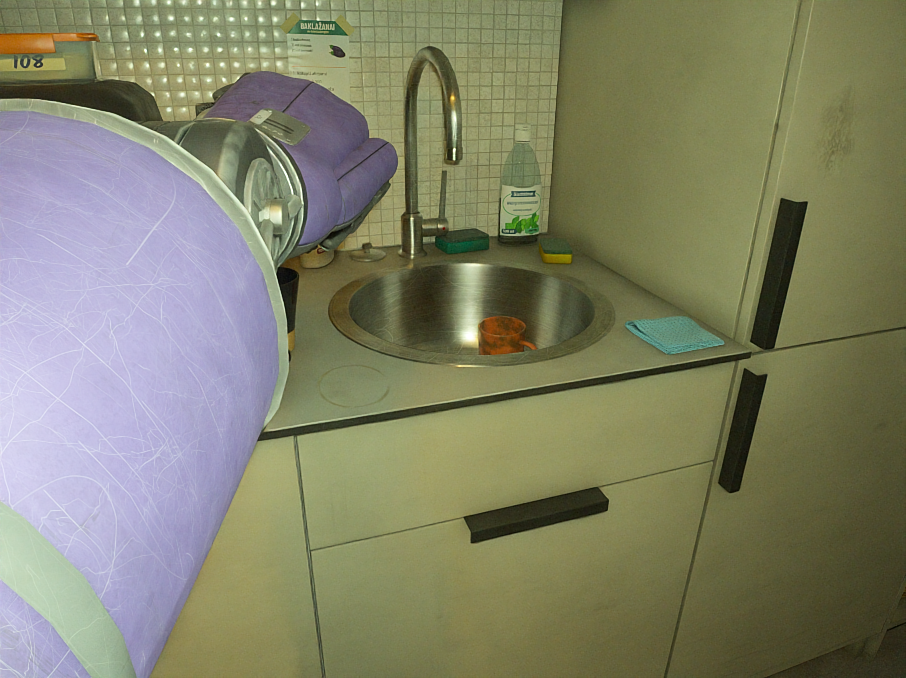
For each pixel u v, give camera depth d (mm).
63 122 166
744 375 886
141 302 139
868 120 783
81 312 124
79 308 124
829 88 744
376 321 1100
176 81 1034
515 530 824
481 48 1173
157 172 169
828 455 1036
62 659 100
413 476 772
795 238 785
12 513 96
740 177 827
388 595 837
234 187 246
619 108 1064
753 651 1215
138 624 123
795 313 876
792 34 721
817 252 844
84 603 105
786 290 815
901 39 750
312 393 729
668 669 1139
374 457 742
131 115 771
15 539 95
